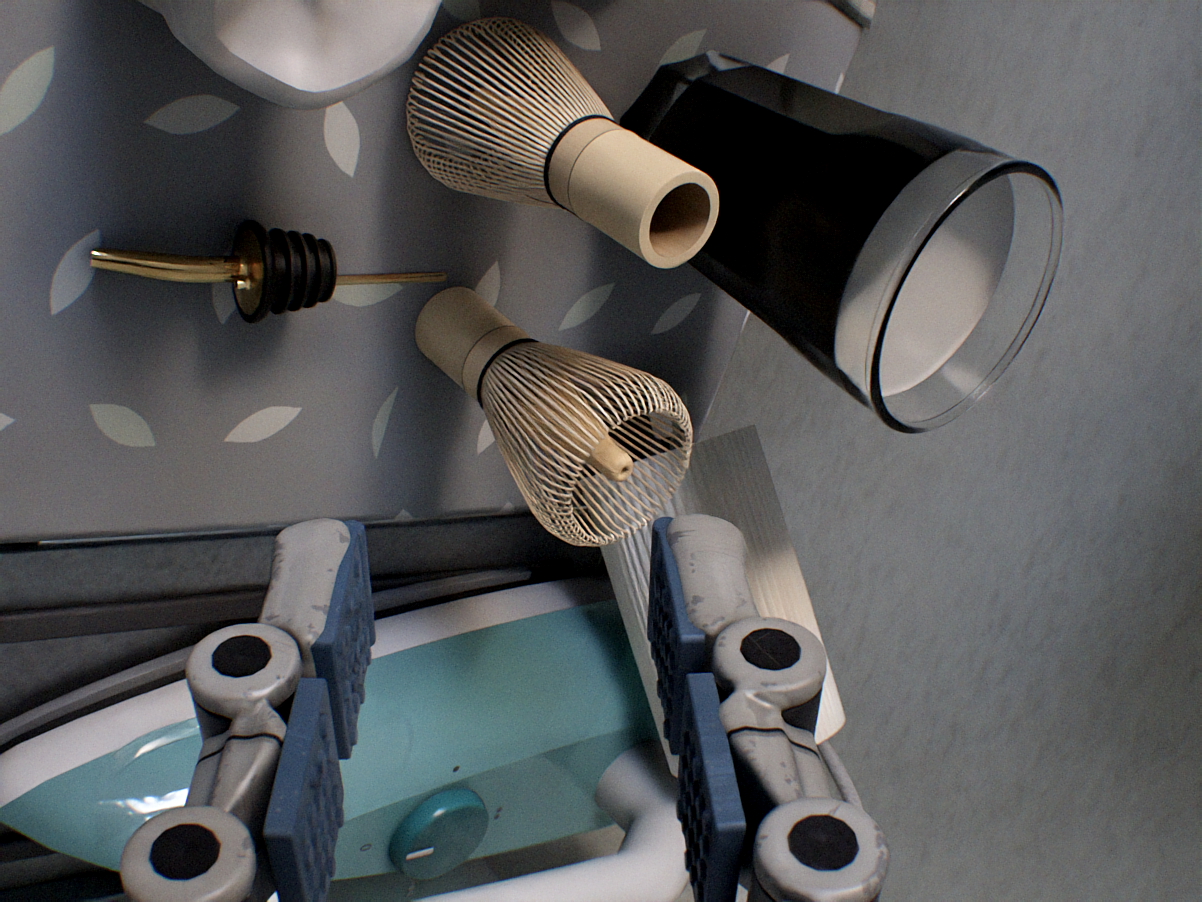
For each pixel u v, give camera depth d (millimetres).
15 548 385
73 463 370
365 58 285
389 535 488
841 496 700
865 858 129
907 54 662
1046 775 605
